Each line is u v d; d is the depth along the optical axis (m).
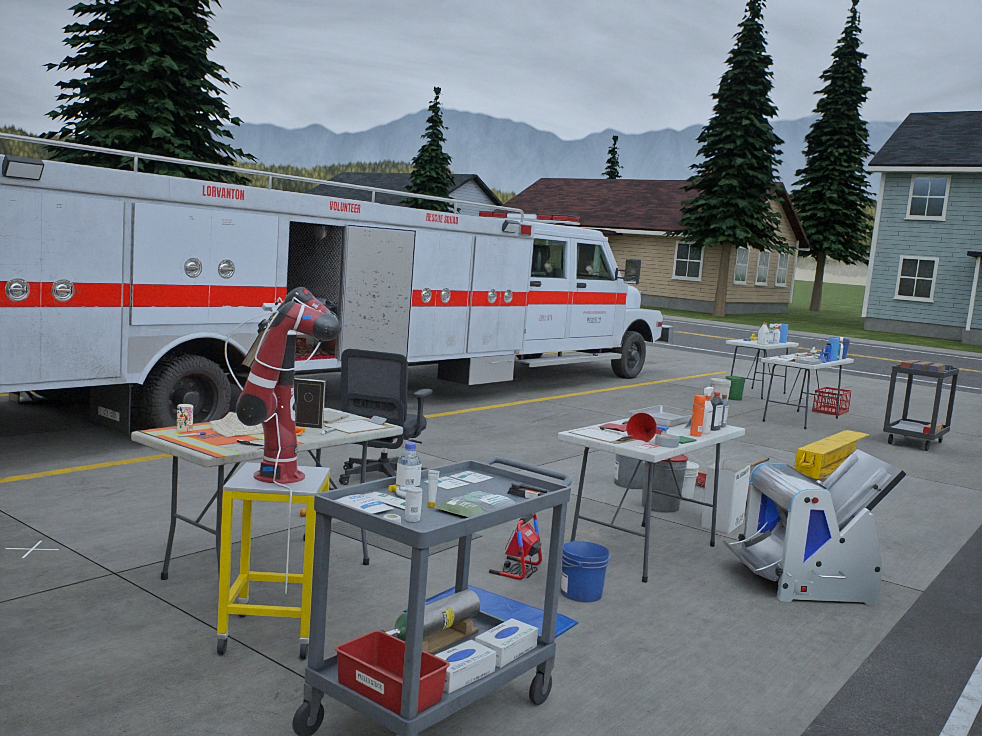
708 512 5.715
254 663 3.462
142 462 6.221
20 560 4.296
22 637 3.520
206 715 3.065
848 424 10.301
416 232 8.404
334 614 3.971
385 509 2.872
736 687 3.587
